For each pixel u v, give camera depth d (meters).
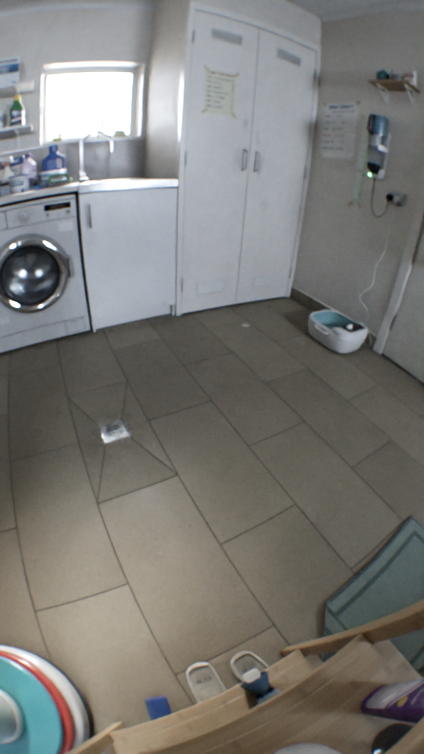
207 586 0.742
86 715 0.366
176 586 0.736
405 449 1.180
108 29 1.058
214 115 1.336
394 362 1.758
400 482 1.040
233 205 1.755
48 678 0.396
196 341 1.792
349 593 0.703
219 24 0.936
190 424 1.262
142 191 1.450
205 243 1.829
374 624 0.282
